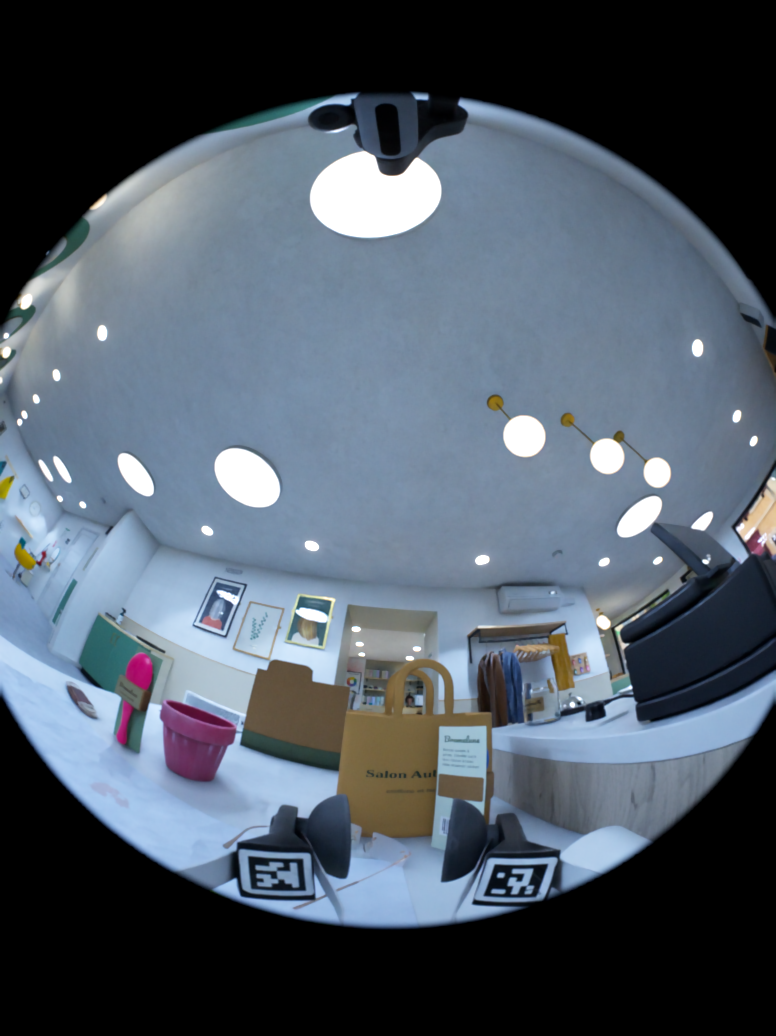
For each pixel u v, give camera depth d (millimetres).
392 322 948
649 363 778
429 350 1037
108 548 1748
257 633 2093
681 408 873
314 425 1380
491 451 1420
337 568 2526
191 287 692
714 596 77
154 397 1172
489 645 2159
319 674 1890
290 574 2668
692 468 1162
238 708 1500
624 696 209
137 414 1252
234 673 1746
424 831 125
